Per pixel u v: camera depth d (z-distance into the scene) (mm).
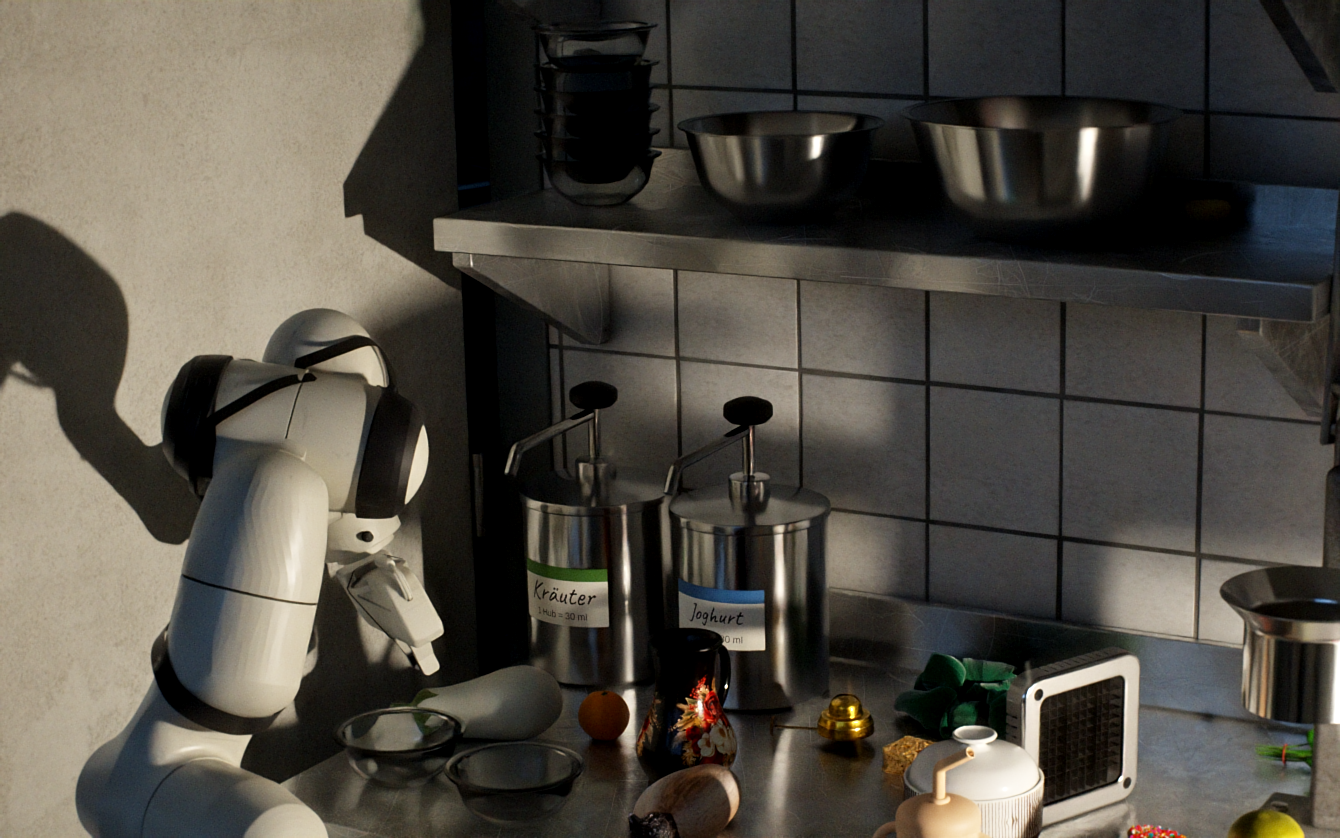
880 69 2666
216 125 2520
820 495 2729
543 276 2770
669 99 2805
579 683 2767
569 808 2435
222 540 1961
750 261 2446
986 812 2212
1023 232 2358
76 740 2430
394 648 2875
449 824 2403
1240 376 2538
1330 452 2507
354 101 2710
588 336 2861
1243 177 2491
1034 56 2576
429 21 2811
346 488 2053
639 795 2463
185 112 2478
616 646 2755
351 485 2052
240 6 2532
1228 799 2399
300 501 1974
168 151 2463
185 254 2501
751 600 2646
